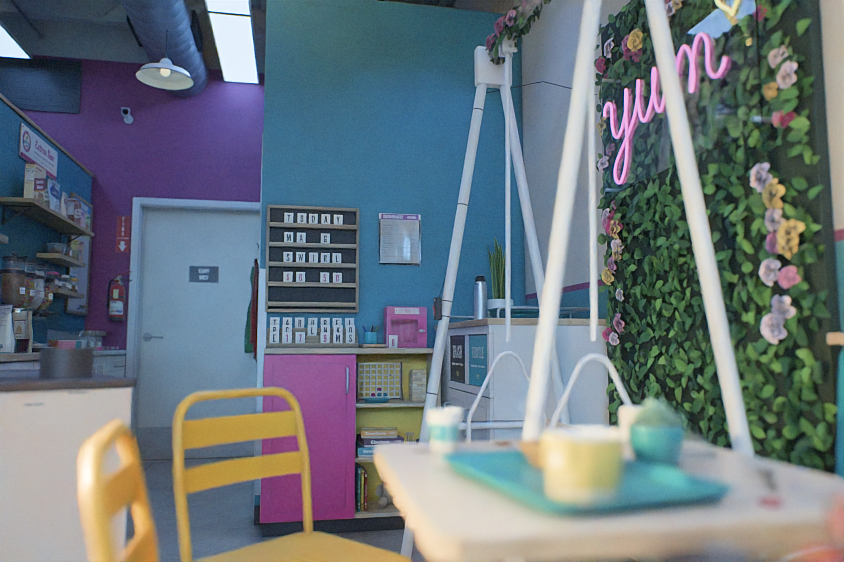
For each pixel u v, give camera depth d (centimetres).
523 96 392.4
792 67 171.5
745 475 94.3
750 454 157.1
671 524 68.6
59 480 158.7
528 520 70.1
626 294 258.1
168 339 539.1
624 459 97.4
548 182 351.7
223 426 161.4
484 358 276.2
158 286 541.6
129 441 100.0
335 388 325.6
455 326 321.8
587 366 277.4
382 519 331.0
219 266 552.8
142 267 539.6
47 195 406.2
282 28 369.4
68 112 532.7
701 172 214.8
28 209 371.8
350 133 371.4
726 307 199.5
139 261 533.7
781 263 179.1
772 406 181.4
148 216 545.3
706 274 160.1
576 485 75.4
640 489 83.4
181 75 442.4
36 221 417.5
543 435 78.8
